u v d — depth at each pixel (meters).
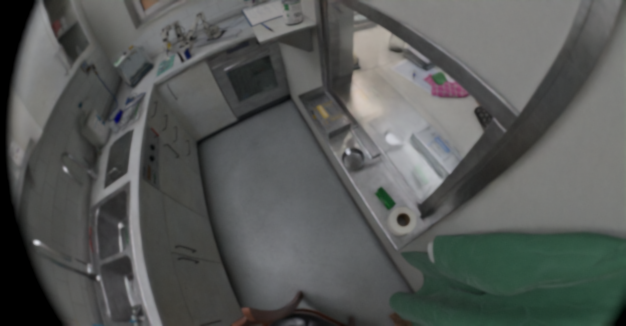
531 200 0.245
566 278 0.108
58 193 0.315
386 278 1.226
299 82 1.509
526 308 0.182
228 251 1.329
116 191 0.646
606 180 0.099
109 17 0.816
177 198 1.056
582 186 0.143
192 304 0.627
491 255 0.275
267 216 1.505
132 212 0.600
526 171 0.246
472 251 0.340
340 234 1.426
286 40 0.821
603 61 0.077
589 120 0.121
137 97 1.059
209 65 1.382
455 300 0.440
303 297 1.161
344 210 1.530
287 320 0.727
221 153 1.839
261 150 1.850
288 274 1.256
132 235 0.539
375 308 1.103
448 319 0.354
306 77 1.264
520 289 0.186
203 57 1.289
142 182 0.750
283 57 1.681
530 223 0.252
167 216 0.858
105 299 0.299
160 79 1.173
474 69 0.281
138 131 0.874
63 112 0.454
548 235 0.180
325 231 1.441
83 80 0.686
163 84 1.233
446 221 0.525
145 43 1.274
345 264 1.299
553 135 0.184
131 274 0.562
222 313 0.794
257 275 1.239
